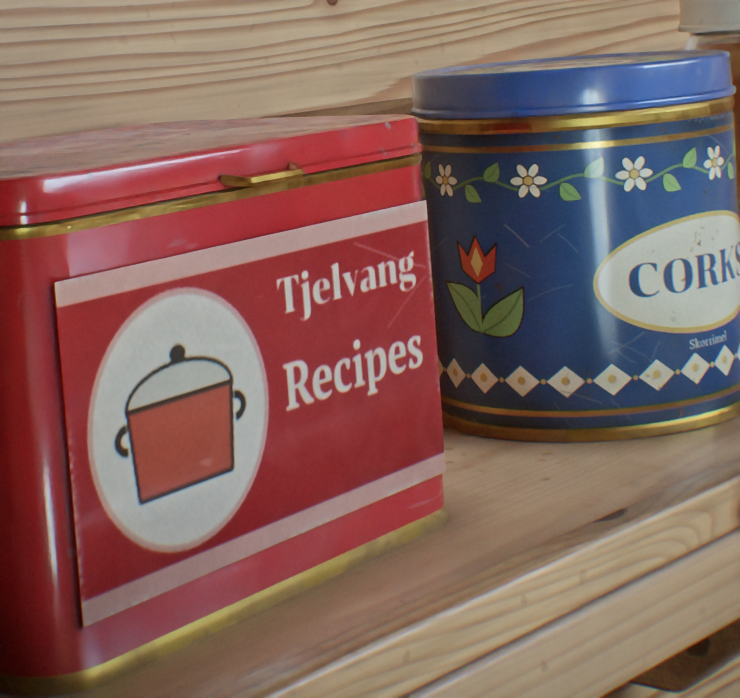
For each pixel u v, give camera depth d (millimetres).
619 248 494
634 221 494
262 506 380
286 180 379
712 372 507
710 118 506
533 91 493
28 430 337
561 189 493
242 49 566
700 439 493
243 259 376
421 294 425
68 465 340
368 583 392
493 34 659
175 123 473
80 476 340
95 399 344
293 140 390
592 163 492
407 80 624
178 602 361
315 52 590
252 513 378
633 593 379
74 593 341
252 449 378
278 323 385
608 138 491
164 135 430
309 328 393
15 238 335
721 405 510
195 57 551
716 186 508
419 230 424
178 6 546
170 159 361
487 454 493
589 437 498
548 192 494
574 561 364
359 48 606
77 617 342
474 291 509
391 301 416
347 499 402
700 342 504
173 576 360
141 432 353
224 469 371
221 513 371
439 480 431
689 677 682
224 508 371
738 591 409
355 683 316
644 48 730
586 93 490
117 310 348
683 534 393
